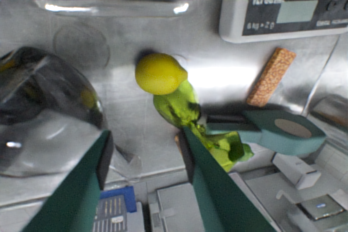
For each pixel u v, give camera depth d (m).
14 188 0.322
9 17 0.197
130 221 1.696
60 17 0.209
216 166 0.075
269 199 1.844
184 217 1.611
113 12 0.165
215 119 0.334
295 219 1.455
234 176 2.015
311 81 0.371
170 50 0.262
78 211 0.057
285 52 0.298
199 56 0.278
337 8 0.248
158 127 0.332
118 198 1.529
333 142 0.388
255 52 0.300
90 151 0.084
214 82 0.311
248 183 2.022
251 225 0.052
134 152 0.350
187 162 0.090
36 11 0.200
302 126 0.322
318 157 2.251
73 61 0.237
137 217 1.729
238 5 0.212
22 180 0.317
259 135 0.300
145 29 0.239
